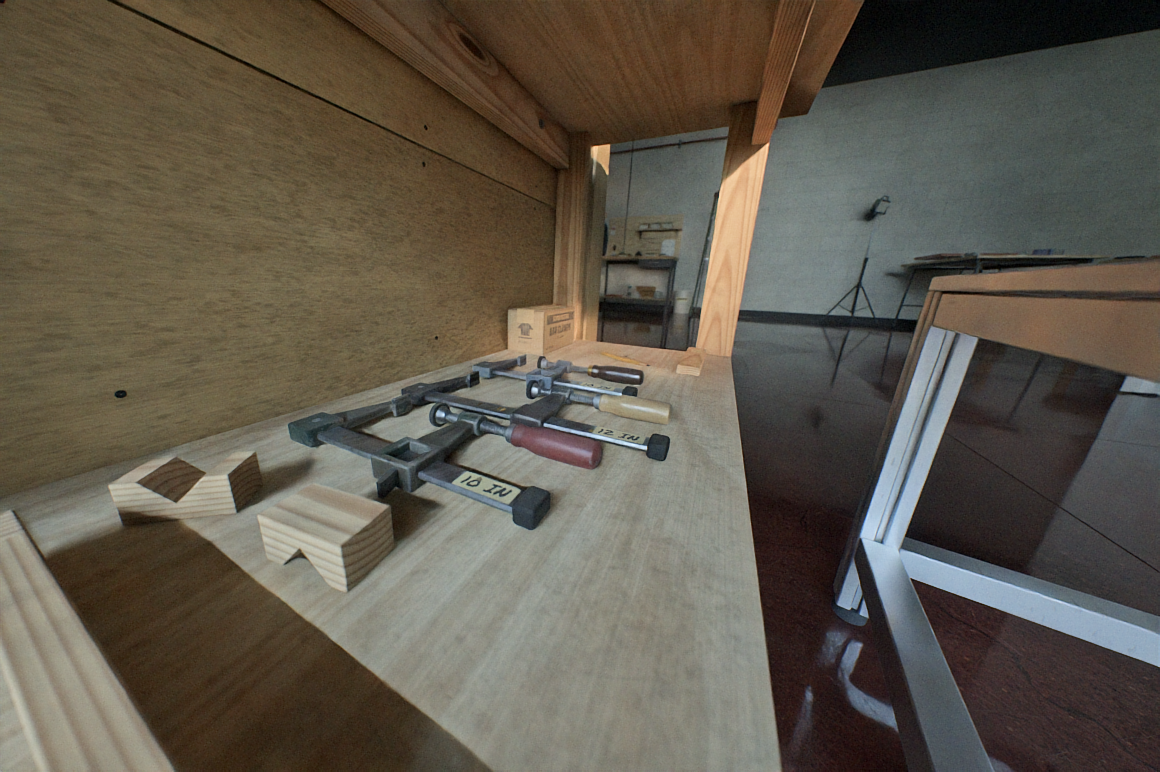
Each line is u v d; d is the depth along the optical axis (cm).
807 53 60.6
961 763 23.5
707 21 54.0
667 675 16.1
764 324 439.3
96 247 29.6
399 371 60.7
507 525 25.6
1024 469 92.0
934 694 27.5
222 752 13.0
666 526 26.0
